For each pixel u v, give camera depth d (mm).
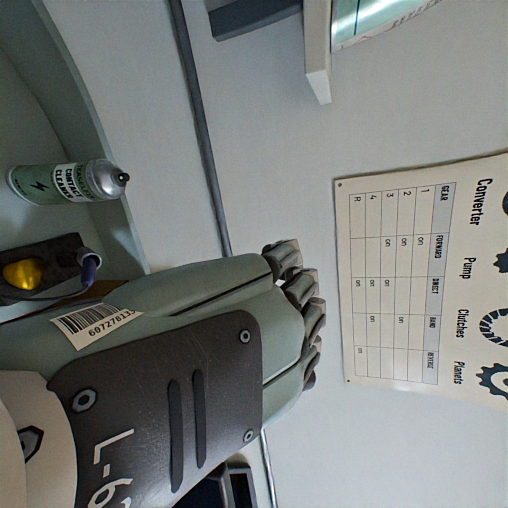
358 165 460
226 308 66
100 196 465
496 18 381
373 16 299
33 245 493
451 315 511
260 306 71
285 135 471
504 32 383
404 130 427
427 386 578
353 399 646
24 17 500
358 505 762
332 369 630
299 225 523
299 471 787
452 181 433
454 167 426
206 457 59
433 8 385
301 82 438
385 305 536
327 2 227
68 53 512
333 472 751
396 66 405
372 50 405
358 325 567
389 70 408
